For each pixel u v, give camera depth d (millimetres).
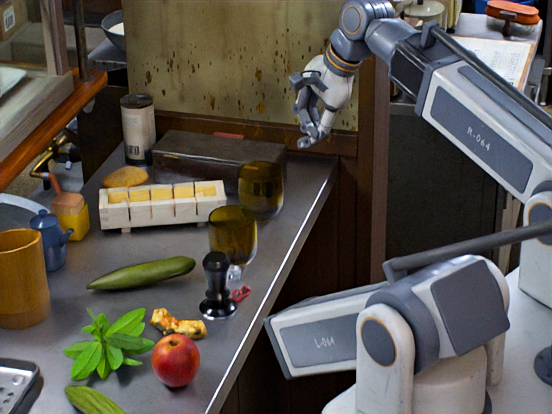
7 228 2500
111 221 2101
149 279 1951
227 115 2363
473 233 2925
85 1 5230
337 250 2448
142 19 2313
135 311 1793
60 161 3048
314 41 2238
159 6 2290
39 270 1852
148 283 1957
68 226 2079
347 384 2601
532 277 1638
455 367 1418
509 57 3011
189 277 1990
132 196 2144
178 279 1985
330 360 1544
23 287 1840
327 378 2609
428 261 1383
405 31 1818
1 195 2632
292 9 2219
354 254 2437
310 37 2236
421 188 2904
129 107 2261
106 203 2101
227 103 2350
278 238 2090
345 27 1880
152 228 2126
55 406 1712
